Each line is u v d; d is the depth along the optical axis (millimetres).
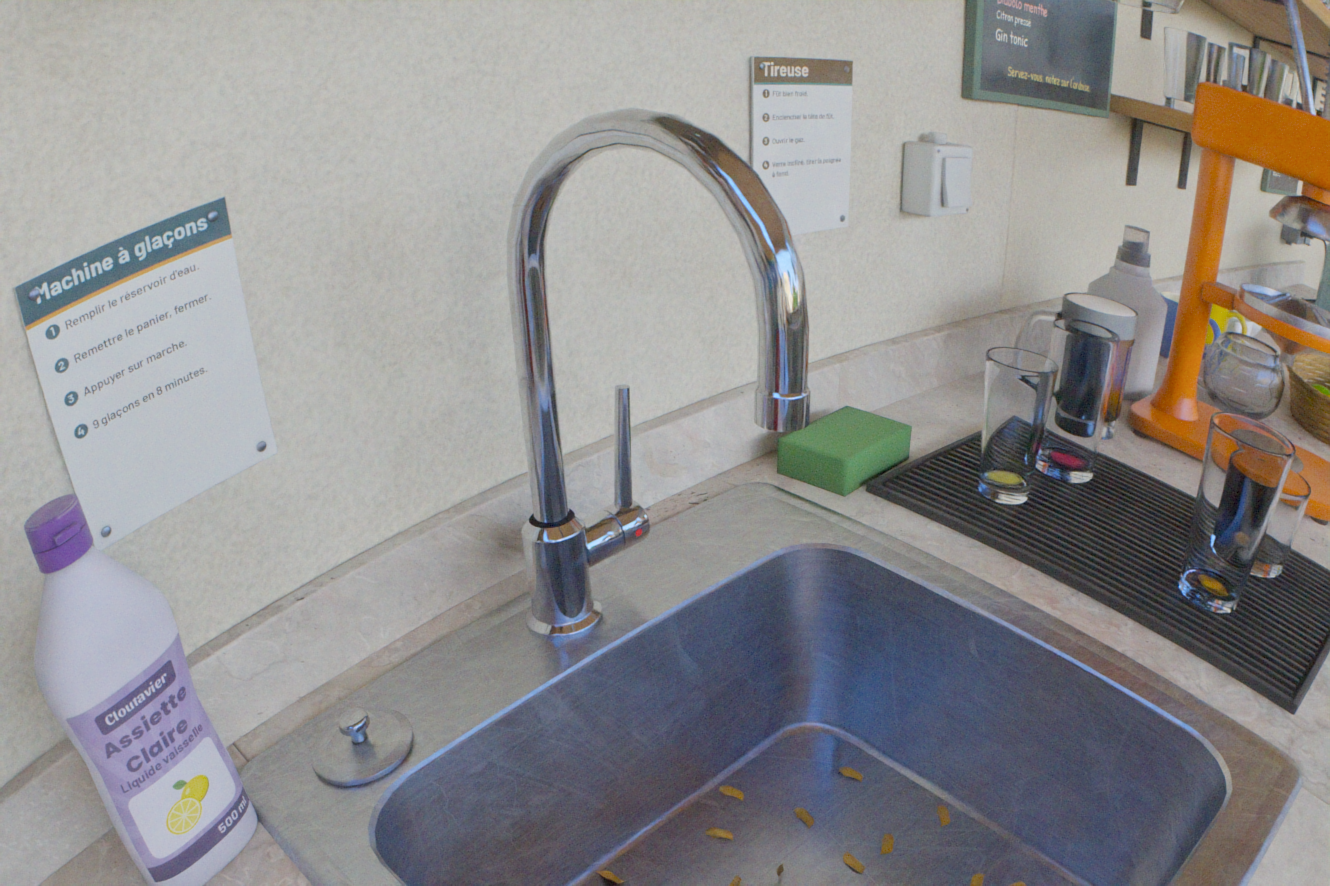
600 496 713
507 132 466
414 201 460
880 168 710
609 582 682
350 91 374
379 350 518
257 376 461
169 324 396
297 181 396
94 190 310
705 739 760
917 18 598
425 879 606
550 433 535
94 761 415
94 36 243
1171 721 591
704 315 696
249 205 386
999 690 687
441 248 498
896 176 730
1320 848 519
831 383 827
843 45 578
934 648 710
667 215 602
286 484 529
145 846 462
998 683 684
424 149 437
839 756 812
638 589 675
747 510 750
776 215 333
